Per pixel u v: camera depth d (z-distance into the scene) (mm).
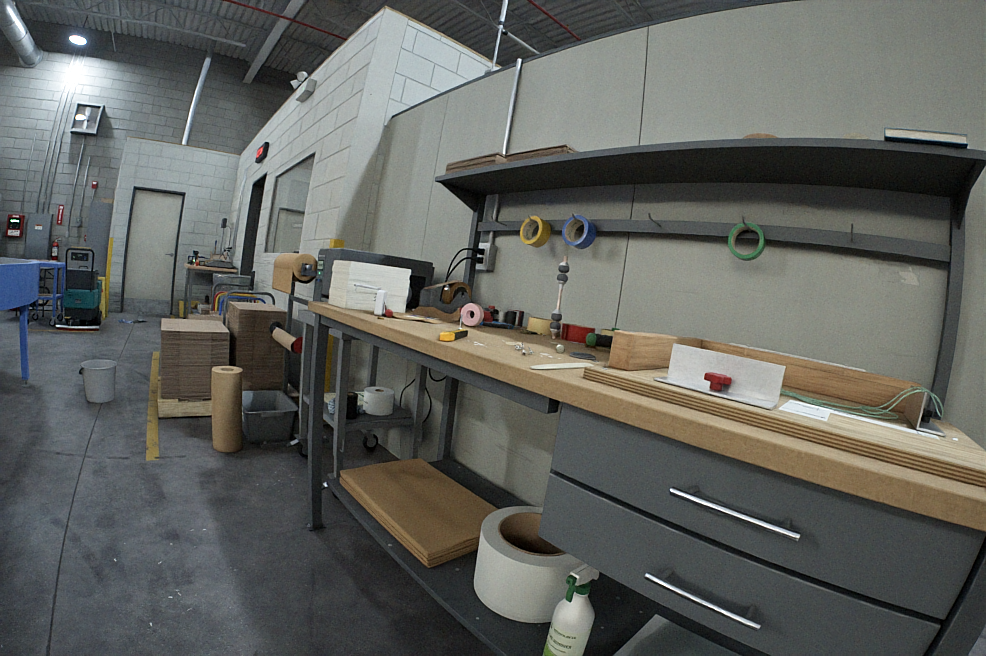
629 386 605
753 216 1065
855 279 870
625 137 1361
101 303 4397
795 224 981
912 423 487
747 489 457
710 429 460
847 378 679
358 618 1079
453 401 1899
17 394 1647
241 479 1713
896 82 726
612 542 589
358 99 2413
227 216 6284
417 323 1146
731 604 452
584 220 1352
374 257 1678
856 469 339
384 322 1051
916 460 330
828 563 374
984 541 249
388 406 1959
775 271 1026
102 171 5527
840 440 398
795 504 413
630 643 838
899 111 737
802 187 960
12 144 3961
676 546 517
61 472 1204
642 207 1321
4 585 569
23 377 1762
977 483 272
